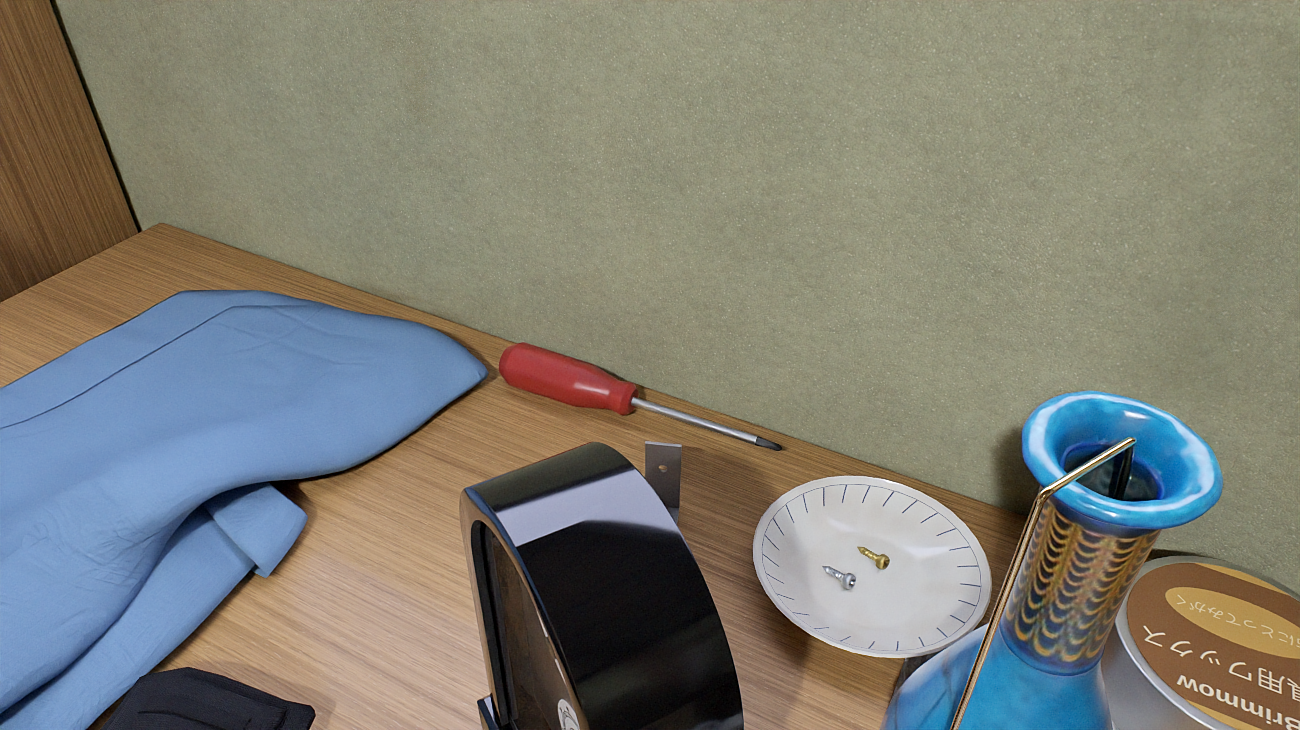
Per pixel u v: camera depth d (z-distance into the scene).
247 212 0.742
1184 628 0.406
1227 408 0.436
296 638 0.455
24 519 0.447
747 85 0.468
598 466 0.283
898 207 0.463
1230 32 0.356
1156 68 0.375
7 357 0.643
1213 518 0.471
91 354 0.637
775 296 0.530
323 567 0.492
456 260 0.649
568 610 0.246
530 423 0.585
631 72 0.497
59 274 0.732
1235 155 0.378
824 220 0.488
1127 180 0.403
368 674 0.439
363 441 0.544
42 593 0.418
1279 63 0.354
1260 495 0.452
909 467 0.550
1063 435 0.254
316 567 0.492
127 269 0.738
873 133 0.449
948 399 0.510
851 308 0.509
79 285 0.719
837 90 0.446
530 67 0.528
